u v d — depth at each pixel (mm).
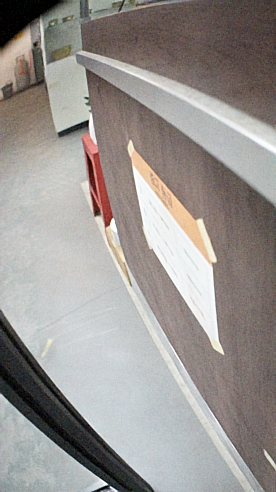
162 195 444
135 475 754
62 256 1422
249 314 363
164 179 411
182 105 229
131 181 585
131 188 609
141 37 265
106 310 1262
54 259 1411
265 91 172
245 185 252
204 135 224
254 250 289
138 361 1151
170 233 487
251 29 148
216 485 948
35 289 1307
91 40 449
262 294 315
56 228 1540
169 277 623
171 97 239
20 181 1865
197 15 175
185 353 835
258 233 270
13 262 1401
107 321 1234
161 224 512
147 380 1115
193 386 964
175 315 731
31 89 3975
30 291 1300
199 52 201
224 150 211
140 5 492
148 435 1013
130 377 1116
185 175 345
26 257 1420
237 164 206
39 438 961
